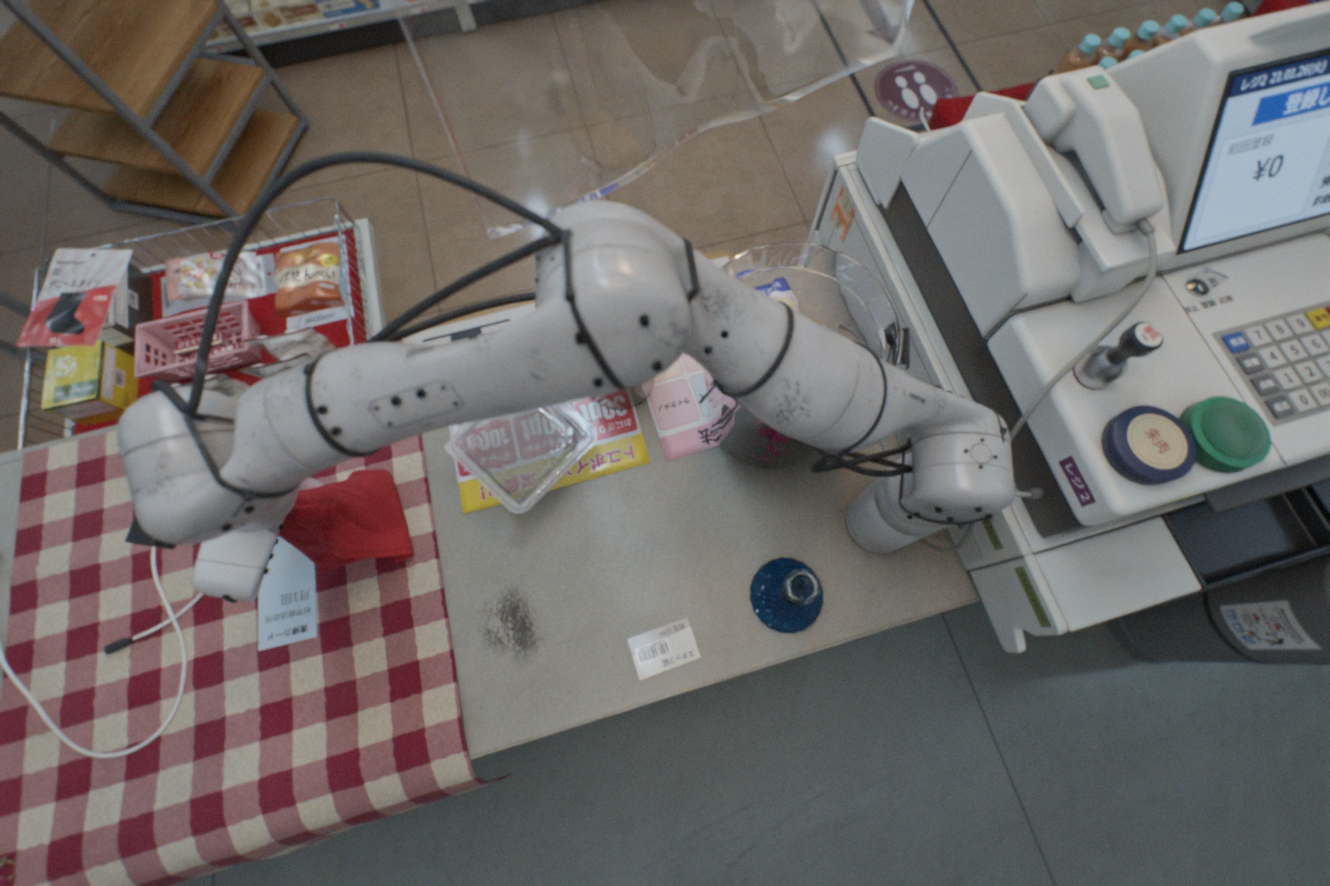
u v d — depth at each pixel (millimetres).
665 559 883
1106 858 1426
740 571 877
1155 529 735
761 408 481
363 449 407
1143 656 1551
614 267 343
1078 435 618
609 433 949
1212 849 1432
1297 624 1120
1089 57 1311
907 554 885
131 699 817
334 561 859
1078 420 620
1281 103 602
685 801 1468
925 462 612
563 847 1437
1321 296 669
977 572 840
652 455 938
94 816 765
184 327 1199
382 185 2113
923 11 2403
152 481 397
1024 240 627
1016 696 1547
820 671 1568
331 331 1246
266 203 388
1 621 856
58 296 1145
